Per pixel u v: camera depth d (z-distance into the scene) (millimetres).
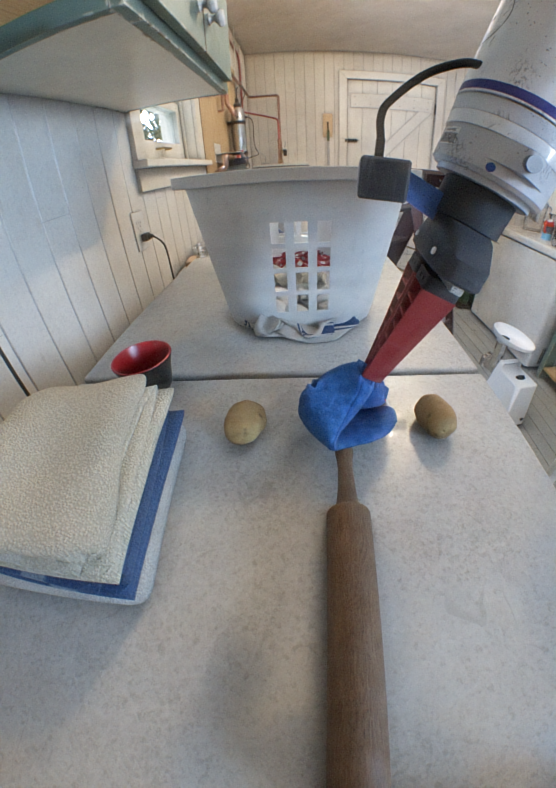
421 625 191
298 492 293
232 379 458
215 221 408
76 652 168
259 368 460
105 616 194
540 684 141
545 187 155
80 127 483
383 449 331
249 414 327
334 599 187
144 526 218
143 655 174
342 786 96
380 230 432
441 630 186
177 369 465
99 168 577
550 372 1754
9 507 161
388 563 233
